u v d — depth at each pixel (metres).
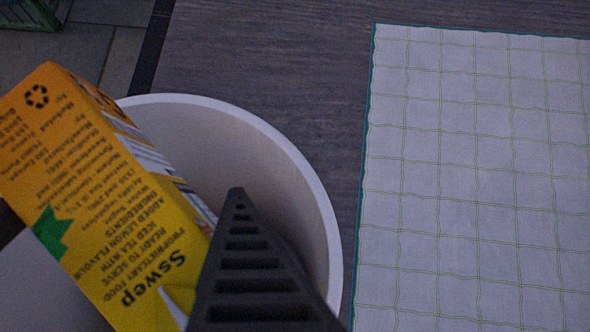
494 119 0.547
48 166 0.140
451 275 0.482
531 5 0.608
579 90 0.559
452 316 0.467
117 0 1.546
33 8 1.362
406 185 0.519
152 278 0.138
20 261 0.266
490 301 0.472
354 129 0.547
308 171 0.238
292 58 0.585
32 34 1.502
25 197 0.139
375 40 0.592
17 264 0.264
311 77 0.574
